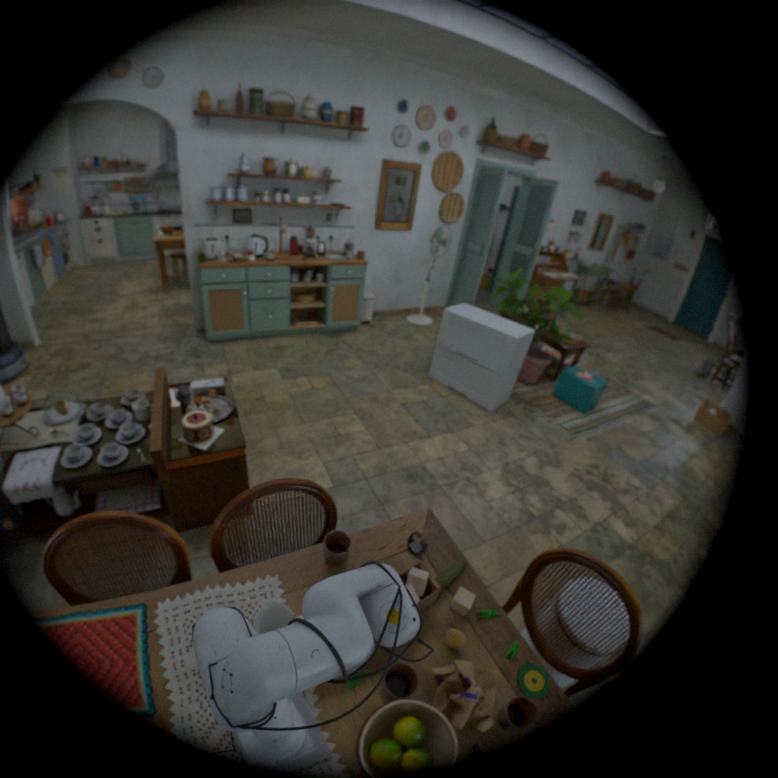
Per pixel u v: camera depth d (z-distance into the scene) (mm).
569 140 4809
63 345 3542
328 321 4277
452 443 2782
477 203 4691
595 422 3205
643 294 7228
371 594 508
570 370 3443
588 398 3242
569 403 3425
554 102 4047
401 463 2539
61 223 5285
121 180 6221
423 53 3191
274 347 3924
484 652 850
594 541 2052
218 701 357
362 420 2930
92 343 3635
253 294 3735
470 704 683
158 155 6275
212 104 3044
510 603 1187
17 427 1732
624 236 6419
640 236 6739
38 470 1505
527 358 3569
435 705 718
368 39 2969
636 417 3355
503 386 3120
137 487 1921
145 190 6497
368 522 2085
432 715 667
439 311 5494
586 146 4986
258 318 3899
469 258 5010
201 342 3869
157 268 6239
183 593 916
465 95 3906
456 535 2053
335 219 4144
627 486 2490
